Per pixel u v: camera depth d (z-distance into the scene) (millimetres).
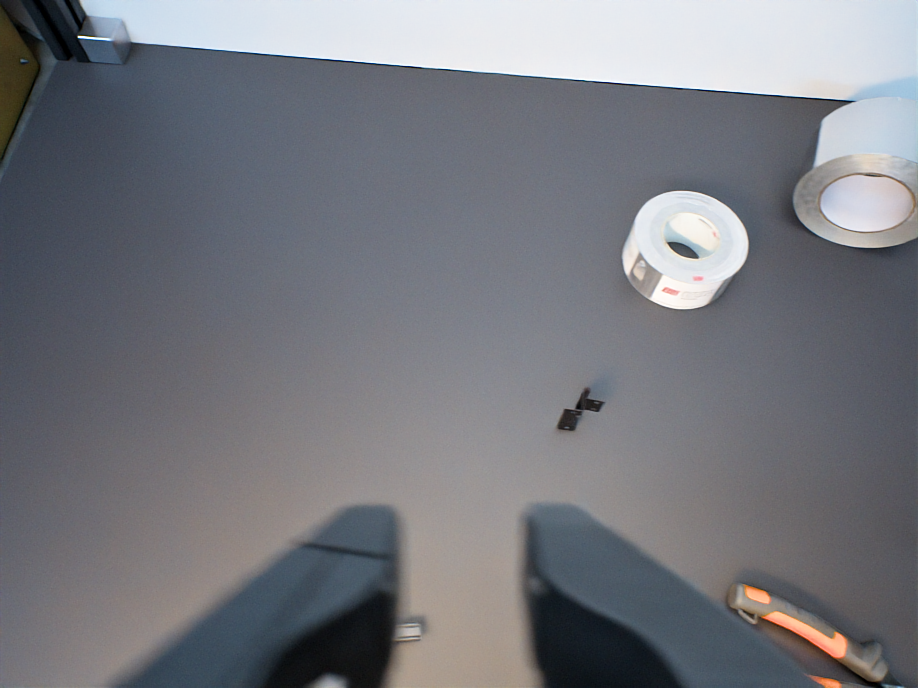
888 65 779
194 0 781
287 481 609
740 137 798
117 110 794
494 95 818
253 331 673
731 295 704
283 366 657
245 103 803
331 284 699
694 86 826
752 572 584
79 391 642
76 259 705
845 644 540
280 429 630
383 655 101
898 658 558
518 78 831
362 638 95
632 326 685
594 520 111
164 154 767
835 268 721
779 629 565
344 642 92
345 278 702
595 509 604
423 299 693
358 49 820
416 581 574
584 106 814
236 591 94
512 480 614
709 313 694
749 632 85
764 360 672
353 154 774
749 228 741
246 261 708
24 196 737
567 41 785
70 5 784
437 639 555
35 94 1803
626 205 751
